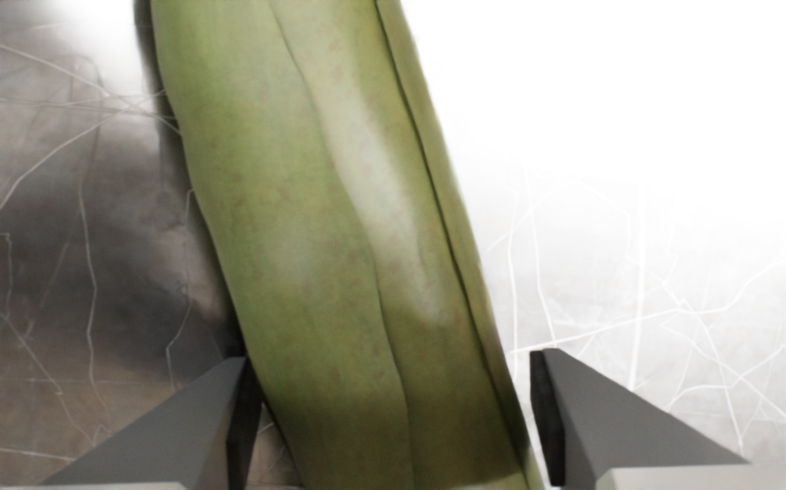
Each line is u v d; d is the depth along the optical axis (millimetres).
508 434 215
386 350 203
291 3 193
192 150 206
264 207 200
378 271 202
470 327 210
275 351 207
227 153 200
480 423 211
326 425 209
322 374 206
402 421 205
